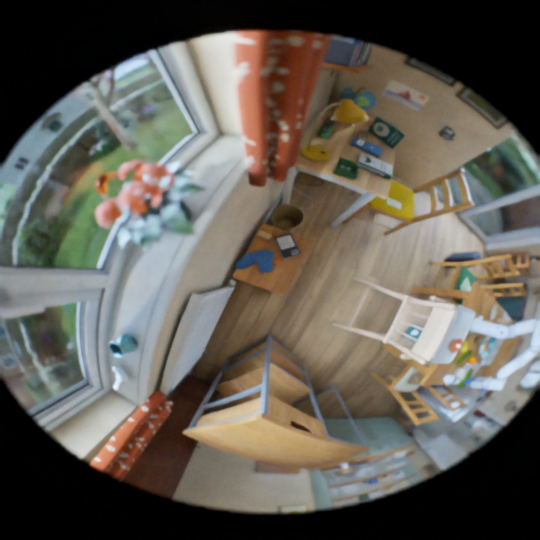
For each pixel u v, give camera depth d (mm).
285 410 521
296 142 399
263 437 393
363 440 505
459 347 570
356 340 1378
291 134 296
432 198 784
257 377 903
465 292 755
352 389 1365
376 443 725
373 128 620
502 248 1047
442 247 1394
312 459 384
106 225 223
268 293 1388
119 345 356
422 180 1163
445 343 618
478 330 553
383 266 1391
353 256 1393
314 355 1376
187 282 609
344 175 654
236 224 797
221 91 205
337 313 1383
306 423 490
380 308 1383
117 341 356
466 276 934
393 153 669
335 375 1370
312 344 1378
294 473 464
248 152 357
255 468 528
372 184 664
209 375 1372
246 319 1383
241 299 1387
